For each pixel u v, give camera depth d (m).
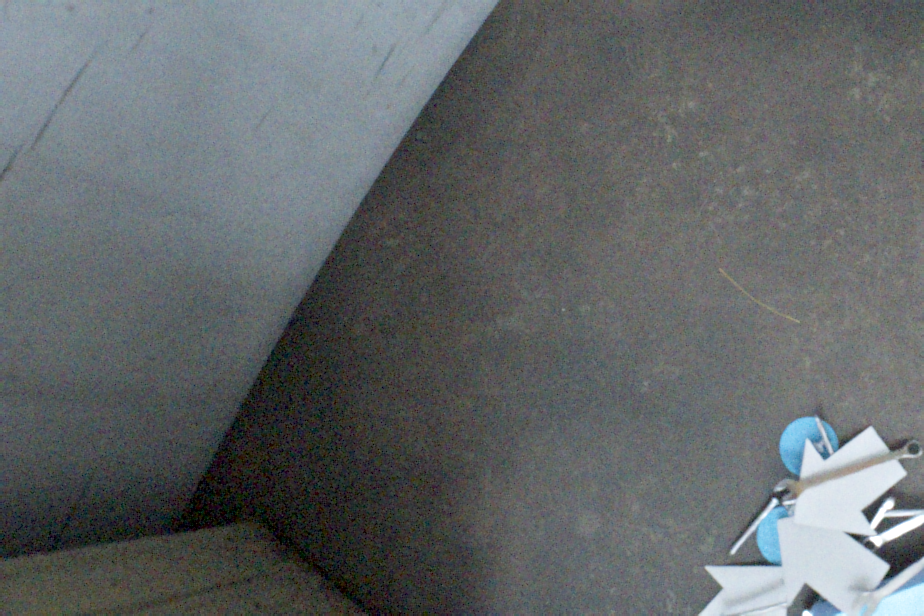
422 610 0.698
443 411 0.759
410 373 0.771
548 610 0.701
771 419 0.757
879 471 0.729
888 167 0.834
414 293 0.797
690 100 0.860
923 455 0.746
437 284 0.800
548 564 0.715
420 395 0.764
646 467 0.744
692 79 0.868
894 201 0.823
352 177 0.799
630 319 0.788
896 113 0.853
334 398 0.763
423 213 0.825
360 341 0.781
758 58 0.875
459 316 0.790
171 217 0.583
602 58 0.879
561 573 0.712
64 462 0.551
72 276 0.506
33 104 0.427
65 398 0.534
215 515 0.722
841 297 0.793
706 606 0.704
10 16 0.389
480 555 0.716
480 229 0.818
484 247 0.812
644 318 0.788
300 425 0.753
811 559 0.691
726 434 0.753
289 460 0.742
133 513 0.650
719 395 0.765
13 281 0.457
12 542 0.517
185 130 0.564
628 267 0.804
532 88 0.869
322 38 0.670
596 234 0.815
